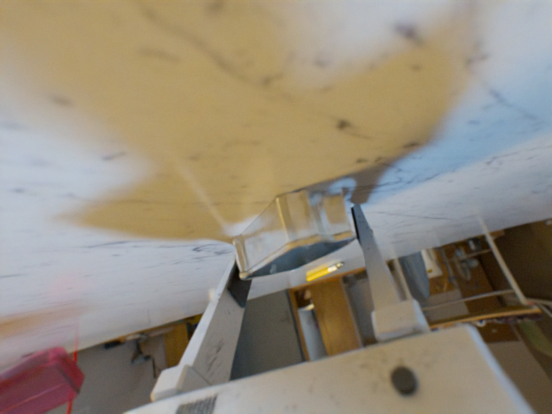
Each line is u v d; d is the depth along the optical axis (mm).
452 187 204
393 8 59
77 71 55
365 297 4571
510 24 74
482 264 4156
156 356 3091
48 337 410
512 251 3218
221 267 267
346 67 70
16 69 54
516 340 3957
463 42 74
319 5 54
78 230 118
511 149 159
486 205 310
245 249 175
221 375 141
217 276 307
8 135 67
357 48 66
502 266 2339
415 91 87
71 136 70
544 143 163
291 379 87
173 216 129
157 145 80
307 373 86
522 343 3946
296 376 87
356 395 75
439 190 202
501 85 97
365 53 68
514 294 3572
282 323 4714
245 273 175
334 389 79
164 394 118
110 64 55
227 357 149
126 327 620
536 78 100
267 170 110
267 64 64
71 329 404
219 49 57
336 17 57
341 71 71
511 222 557
